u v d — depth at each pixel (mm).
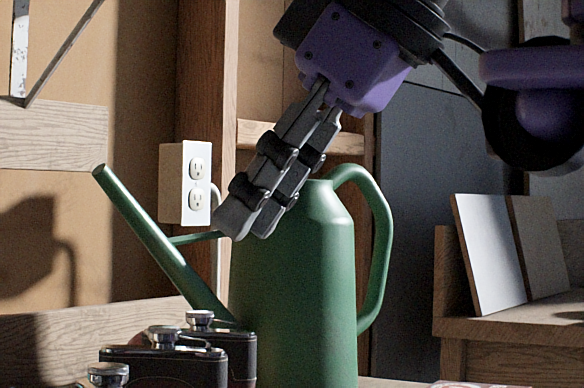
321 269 1151
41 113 1147
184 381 754
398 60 529
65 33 1331
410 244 2012
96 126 1227
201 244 1505
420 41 518
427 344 2093
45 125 1153
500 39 2435
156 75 1497
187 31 1523
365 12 511
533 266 2128
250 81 1708
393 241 1946
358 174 1277
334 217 1167
